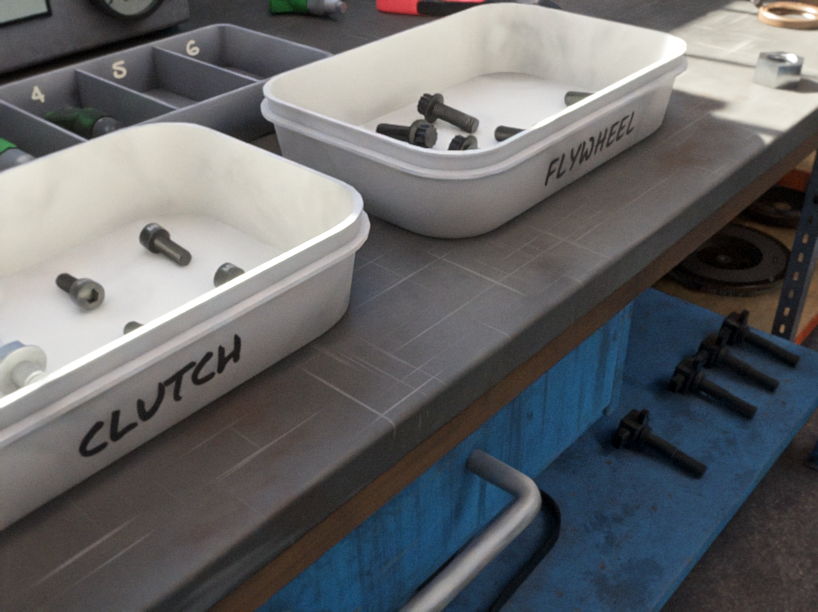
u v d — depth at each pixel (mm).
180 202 460
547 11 606
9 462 277
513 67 634
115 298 396
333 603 401
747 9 778
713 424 1376
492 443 465
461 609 1098
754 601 1341
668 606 1336
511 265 423
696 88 617
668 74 522
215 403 341
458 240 444
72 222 429
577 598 1110
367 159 442
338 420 332
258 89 537
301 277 340
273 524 296
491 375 374
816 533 1450
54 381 275
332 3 757
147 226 424
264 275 330
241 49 638
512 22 621
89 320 382
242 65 646
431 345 371
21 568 276
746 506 1502
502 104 585
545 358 410
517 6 616
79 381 283
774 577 1378
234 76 557
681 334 1574
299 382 351
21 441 276
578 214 465
